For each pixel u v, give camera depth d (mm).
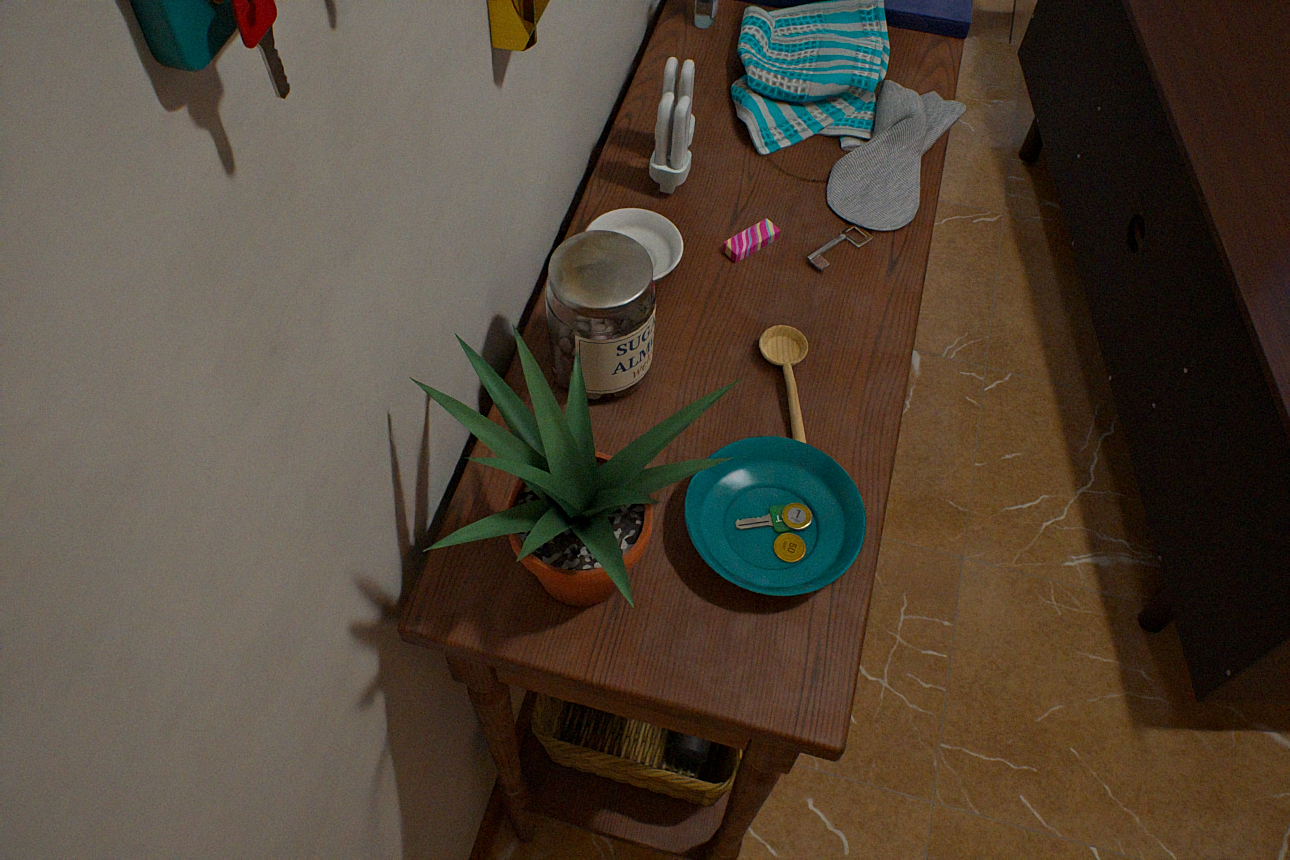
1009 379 1909
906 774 1517
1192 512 1486
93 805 459
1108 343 1762
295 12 464
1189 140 1541
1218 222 1451
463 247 763
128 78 368
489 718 983
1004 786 1512
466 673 884
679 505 828
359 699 780
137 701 475
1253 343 1352
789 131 1060
